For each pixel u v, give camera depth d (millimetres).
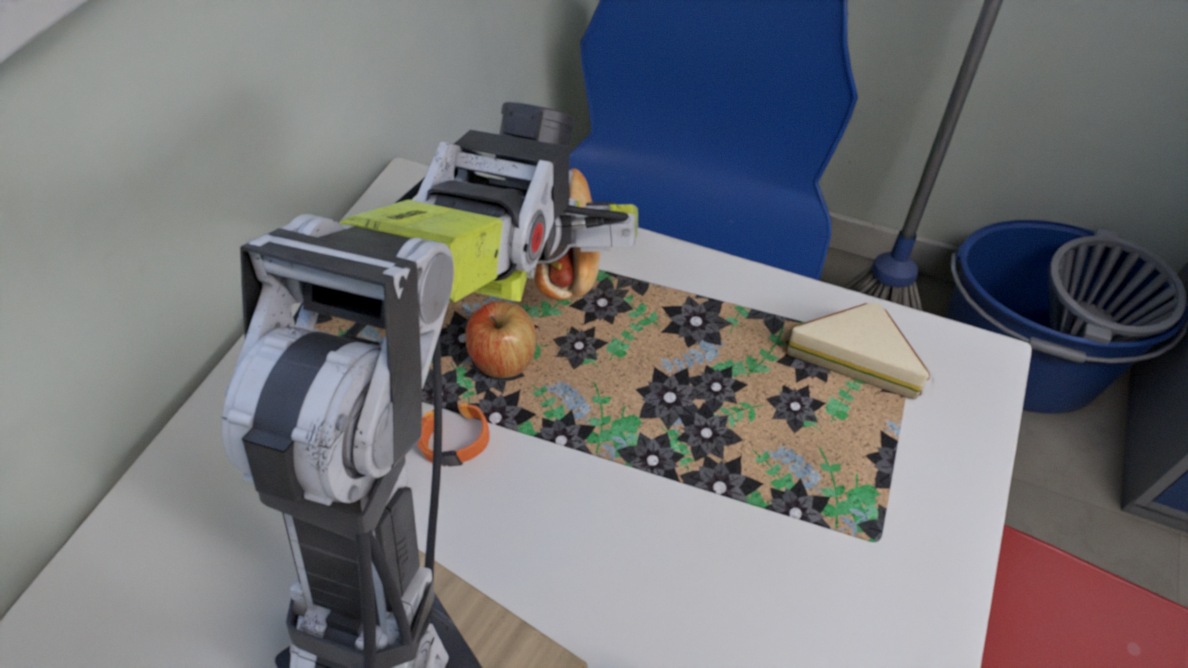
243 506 743
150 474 765
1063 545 1440
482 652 649
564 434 771
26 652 670
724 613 670
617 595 682
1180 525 1437
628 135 1363
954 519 711
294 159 883
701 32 1221
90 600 695
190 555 716
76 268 677
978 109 1492
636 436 767
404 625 463
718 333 835
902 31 1442
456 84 1145
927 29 1420
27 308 647
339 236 427
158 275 759
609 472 750
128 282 730
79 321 695
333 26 875
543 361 822
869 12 1441
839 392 788
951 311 1597
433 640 534
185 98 726
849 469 739
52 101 613
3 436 661
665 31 1236
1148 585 1392
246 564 709
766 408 780
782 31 1170
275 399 376
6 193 602
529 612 676
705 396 791
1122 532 1450
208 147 767
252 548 718
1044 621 915
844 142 1666
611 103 1338
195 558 714
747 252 1274
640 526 718
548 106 1457
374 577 462
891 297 1532
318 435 369
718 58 1239
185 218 768
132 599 694
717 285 879
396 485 454
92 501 769
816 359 799
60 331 681
